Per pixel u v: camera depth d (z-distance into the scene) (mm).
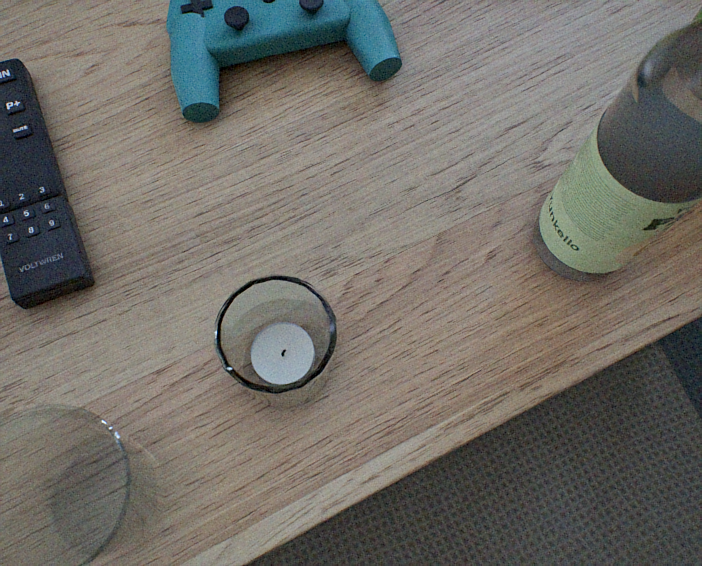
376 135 472
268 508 388
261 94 481
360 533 779
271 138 470
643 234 358
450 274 438
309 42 474
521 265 440
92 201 452
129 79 484
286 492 391
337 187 458
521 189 459
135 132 470
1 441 399
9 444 399
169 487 392
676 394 837
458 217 451
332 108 478
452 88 485
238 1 469
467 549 774
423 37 499
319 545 774
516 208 454
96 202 451
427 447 401
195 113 457
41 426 402
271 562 767
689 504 792
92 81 483
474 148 469
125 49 492
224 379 413
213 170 461
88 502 388
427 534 779
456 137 472
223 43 457
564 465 807
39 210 427
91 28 498
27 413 405
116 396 409
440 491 795
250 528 385
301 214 451
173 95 480
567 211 380
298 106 478
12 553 379
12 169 436
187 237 444
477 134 473
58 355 417
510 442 815
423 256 442
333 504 390
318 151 467
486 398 411
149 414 405
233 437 401
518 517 787
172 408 407
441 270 438
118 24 499
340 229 447
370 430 404
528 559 771
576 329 426
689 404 833
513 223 450
